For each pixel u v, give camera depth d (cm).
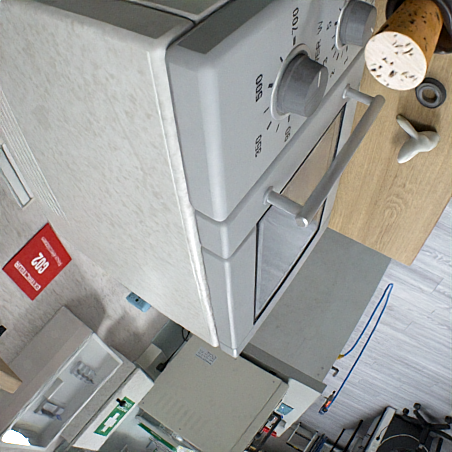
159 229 33.3
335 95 36.3
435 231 177.7
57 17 22.3
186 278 37.6
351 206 59.6
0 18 27.0
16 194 65.3
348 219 61.9
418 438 345.5
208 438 125.8
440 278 195.1
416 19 12.2
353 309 155.0
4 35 28.4
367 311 259.2
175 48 18.8
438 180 46.8
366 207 57.8
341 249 173.8
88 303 105.2
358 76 41.1
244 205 28.2
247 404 134.4
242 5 21.0
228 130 21.6
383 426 346.0
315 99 25.7
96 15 21.4
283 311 157.0
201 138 21.4
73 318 93.5
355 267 167.5
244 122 22.9
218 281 33.8
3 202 69.0
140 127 24.4
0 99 38.3
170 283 41.9
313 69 24.3
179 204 27.9
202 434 126.9
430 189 48.4
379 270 165.5
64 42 23.5
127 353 138.1
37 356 86.2
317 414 546.4
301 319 154.1
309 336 149.1
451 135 41.9
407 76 12.2
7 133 44.6
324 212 55.4
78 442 103.4
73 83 26.1
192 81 18.9
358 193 57.0
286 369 140.7
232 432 127.1
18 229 74.6
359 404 406.2
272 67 23.0
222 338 46.2
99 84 24.1
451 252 179.1
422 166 47.1
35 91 31.1
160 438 167.0
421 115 42.9
